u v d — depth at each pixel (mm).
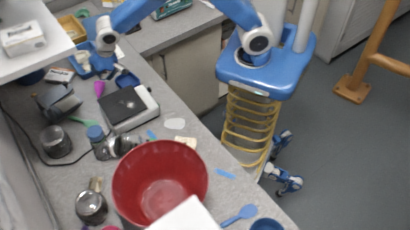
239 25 1116
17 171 914
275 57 1287
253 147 1916
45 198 1047
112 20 1061
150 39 1614
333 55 2716
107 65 1194
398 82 2676
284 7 1226
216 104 2481
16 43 829
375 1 2570
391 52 2901
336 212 2005
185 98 2075
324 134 2361
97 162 1189
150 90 1347
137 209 1058
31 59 848
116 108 1234
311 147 2293
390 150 2277
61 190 1122
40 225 818
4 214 535
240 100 1594
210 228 538
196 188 1071
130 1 1035
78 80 1443
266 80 1213
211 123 2423
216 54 1987
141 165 1093
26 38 838
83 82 1435
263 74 1231
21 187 848
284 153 2264
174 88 1945
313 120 2439
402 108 2508
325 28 2652
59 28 927
